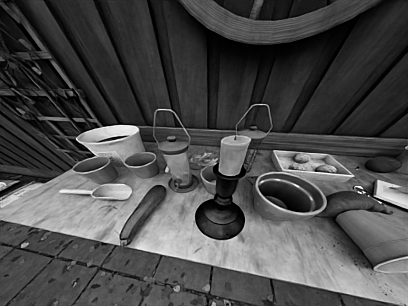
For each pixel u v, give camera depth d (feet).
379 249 0.733
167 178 1.570
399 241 0.707
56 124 2.646
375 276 0.784
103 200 1.298
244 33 1.086
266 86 1.517
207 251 0.907
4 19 1.450
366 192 1.302
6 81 1.969
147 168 1.405
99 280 2.528
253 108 1.783
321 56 1.285
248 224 1.069
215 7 1.006
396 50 1.173
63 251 2.960
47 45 1.576
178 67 1.515
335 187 1.411
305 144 1.924
